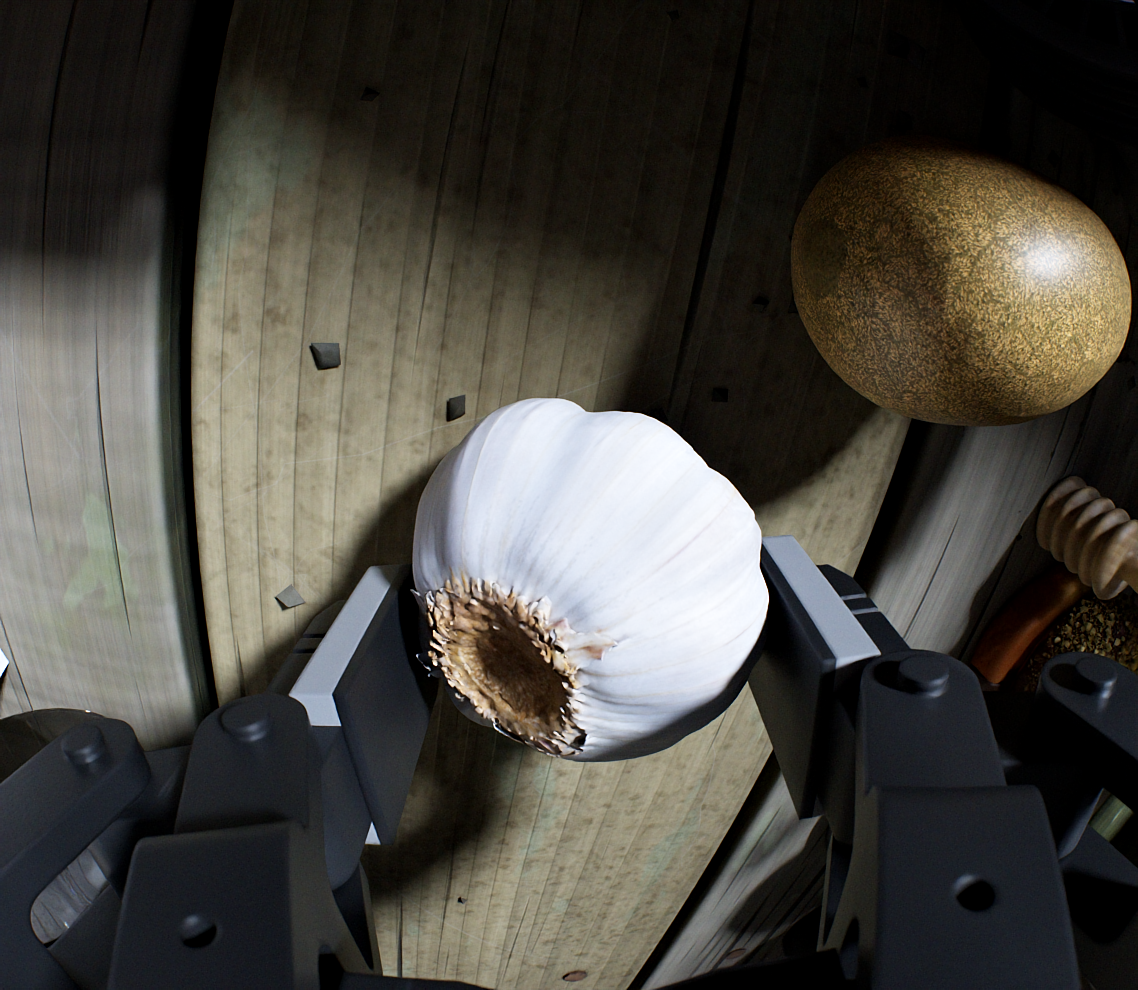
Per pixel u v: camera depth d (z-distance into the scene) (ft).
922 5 0.260
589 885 0.567
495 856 0.522
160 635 0.374
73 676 0.378
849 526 0.417
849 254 0.234
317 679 0.227
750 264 0.328
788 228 0.321
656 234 0.314
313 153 0.269
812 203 0.260
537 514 0.245
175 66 0.233
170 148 0.256
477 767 0.465
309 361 0.317
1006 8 0.179
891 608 0.458
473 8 0.247
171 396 0.331
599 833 0.526
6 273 0.256
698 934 0.660
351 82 0.256
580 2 0.252
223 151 0.259
